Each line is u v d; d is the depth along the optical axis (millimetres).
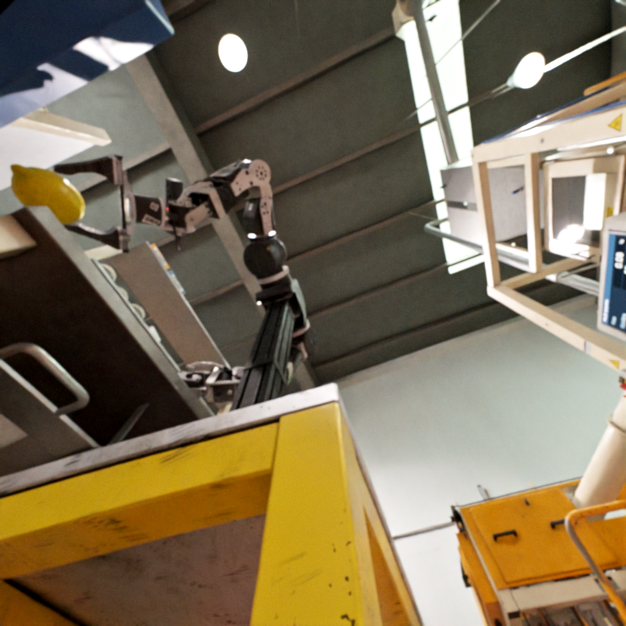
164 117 5670
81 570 216
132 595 235
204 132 6470
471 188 2494
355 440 178
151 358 443
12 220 341
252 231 756
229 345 8995
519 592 1814
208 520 142
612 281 1009
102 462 168
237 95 6259
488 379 7678
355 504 113
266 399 434
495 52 6108
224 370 753
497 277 2085
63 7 324
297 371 8542
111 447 178
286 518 104
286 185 6901
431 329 8838
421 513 5536
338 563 87
